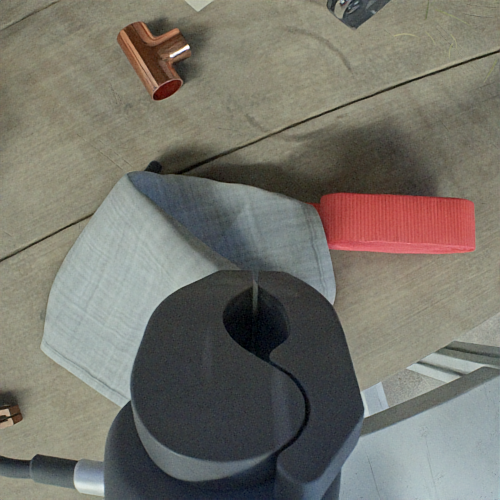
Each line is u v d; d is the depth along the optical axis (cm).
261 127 33.1
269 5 34.4
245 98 33.3
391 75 34.2
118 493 10.4
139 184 29.7
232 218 29.9
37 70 32.9
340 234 28.5
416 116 33.8
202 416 11.5
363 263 32.3
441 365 57.9
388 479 37.2
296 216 29.5
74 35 33.4
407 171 33.3
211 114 33.1
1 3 33.5
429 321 32.0
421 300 32.2
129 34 31.0
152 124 32.8
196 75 33.4
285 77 33.7
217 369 13.3
